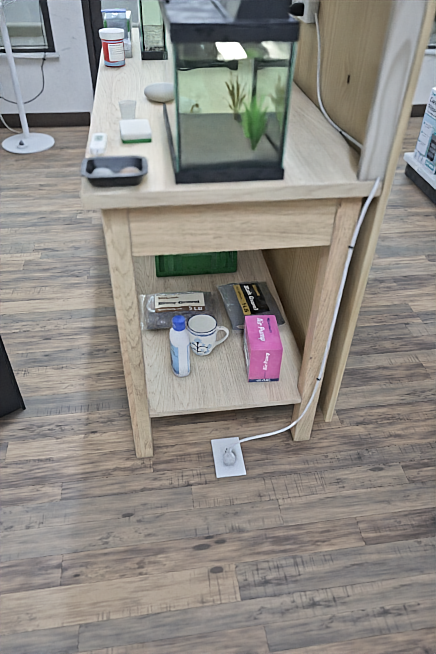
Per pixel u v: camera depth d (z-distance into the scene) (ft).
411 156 9.711
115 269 3.505
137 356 4.062
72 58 10.938
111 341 6.206
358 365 5.982
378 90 2.877
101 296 6.892
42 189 9.315
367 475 4.843
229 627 3.811
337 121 3.954
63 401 5.461
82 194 3.020
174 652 3.677
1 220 8.411
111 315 6.587
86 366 5.870
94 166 3.194
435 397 5.623
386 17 3.061
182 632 3.778
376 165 3.173
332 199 3.411
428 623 3.862
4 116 11.484
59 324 6.428
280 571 4.135
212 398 4.673
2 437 5.085
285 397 4.702
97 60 11.147
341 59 3.784
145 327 5.417
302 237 3.573
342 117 3.849
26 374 5.753
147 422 4.606
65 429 5.177
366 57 3.369
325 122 4.069
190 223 3.376
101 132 3.790
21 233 8.107
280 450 5.039
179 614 3.872
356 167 3.400
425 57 11.969
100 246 7.862
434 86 12.442
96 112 4.131
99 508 4.523
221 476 4.782
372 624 3.848
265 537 4.352
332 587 4.061
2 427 5.179
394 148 3.113
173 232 3.401
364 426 5.292
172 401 4.635
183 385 4.789
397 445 5.133
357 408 5.477
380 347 6.231
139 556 4.203
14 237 8.009
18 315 6.546
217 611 3.894
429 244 8.126
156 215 3.303
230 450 5.002
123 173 3.103
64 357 5.976
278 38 2.685
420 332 6.464
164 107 4.010
